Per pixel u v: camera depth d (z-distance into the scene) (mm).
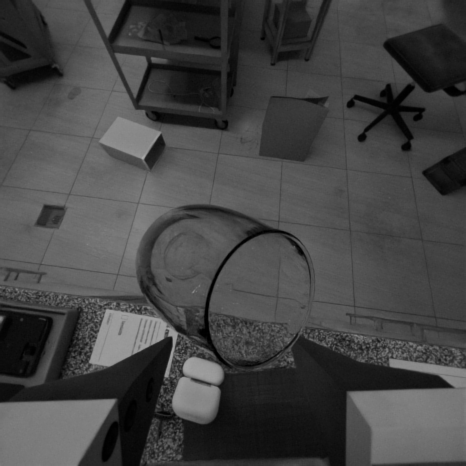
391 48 1151
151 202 1313
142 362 89
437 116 1596
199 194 1339
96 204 1298
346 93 1647
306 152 1350
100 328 276
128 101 1564
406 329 1120
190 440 241
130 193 1328
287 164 1426
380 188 1386
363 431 56
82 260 1189
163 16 1099
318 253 1237
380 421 54
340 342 279
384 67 1751
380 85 1684
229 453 239
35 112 1510
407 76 1724
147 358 93
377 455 53
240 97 1605
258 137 1491
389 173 1425
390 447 53
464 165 1254
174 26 1083
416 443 53
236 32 1302
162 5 1159
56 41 1747
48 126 1474
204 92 1439
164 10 1170
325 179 1397
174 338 275
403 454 53
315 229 1284
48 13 1856
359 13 1973
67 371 261
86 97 1566
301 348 102
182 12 1169
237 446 241
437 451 53
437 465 52
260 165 1418
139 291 1145
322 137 1506
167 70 1496
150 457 237
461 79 1084
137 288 1149
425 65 1088
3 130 1453
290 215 1309
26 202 1290
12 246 1204
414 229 1302
